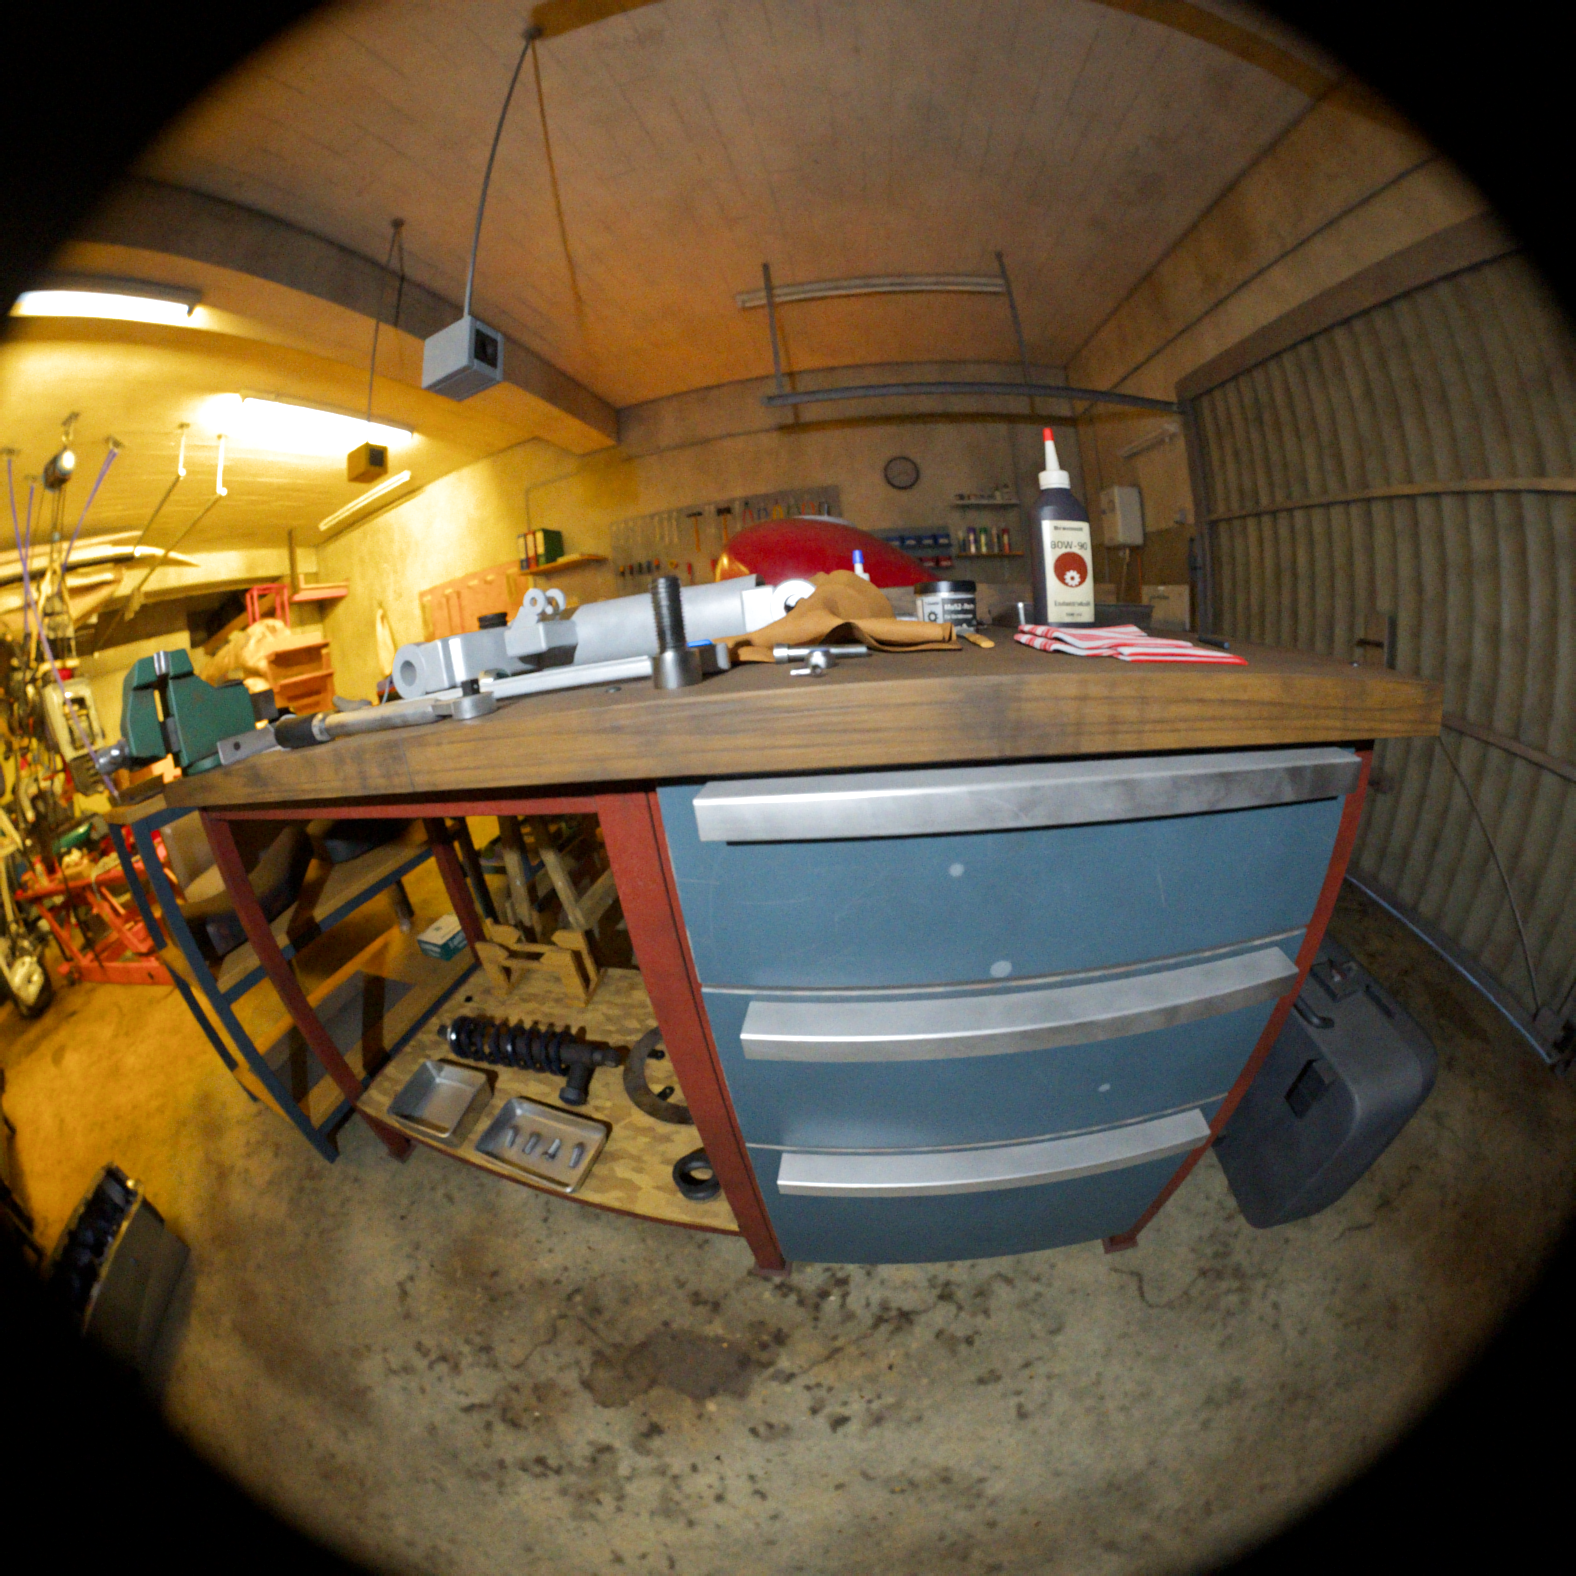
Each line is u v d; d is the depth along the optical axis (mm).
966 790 239
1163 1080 328
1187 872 269
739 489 3524
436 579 4033
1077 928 291
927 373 3042
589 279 1663
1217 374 1351
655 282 1820
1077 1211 410
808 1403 339
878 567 954
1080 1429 206
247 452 1704
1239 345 1121
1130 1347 304
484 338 574
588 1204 567
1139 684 212
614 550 3768
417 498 3788
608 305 1943
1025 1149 363
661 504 3623
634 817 326
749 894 312
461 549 3913
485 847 1816
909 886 296
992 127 735
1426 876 755
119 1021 673
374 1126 657
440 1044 829
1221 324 1158
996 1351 375
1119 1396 233
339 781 300
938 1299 483
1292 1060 433
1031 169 930
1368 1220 248
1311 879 256
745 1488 199
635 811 325
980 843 282
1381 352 464
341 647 4419
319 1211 493
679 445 3437
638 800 322
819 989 333
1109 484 2761
